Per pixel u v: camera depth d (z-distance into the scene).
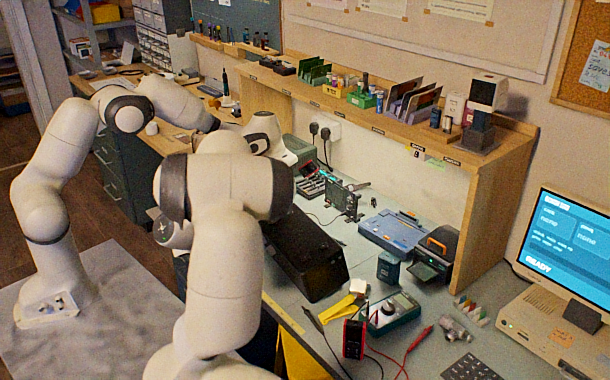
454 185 1.534
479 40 1.301
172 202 0.673
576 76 1.126
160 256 2.694
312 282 1.244
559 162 1.238
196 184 0.678
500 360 1.130
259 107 1.953
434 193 1.612
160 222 1.066
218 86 2.535
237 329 0.660
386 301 1.255
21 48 3.369
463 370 1.101
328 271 1.260
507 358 1.134
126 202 2.752
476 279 1.377
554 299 1.216
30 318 1.302
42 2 3.287
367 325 1.166
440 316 1.253
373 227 1.541
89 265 1.515
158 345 1.235
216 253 0.631
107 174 2.894
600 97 1.099
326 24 1.733
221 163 0.699
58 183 1.242
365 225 1.551
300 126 2.107
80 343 1.242
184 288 1.953
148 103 1.207
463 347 1.164
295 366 1.272
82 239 2.840
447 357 1.139
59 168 1.165
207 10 2.377
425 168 1.606
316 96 1.527
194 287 0.652
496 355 1.143
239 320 0.658
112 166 2.723
